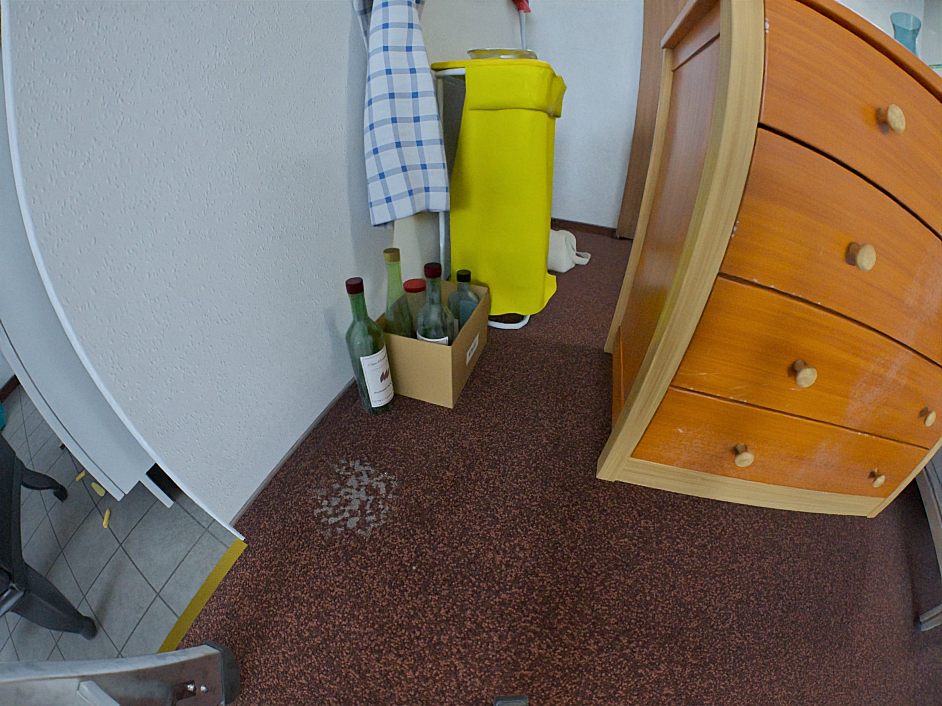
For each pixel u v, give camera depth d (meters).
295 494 0.539
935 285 0.144
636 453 0.513
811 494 0.419
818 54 0.120
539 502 0.545
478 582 0.434
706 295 0.330
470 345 0.761
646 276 0.619
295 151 0.410
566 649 0.345
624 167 1.556
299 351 0.538
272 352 0.477
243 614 0.351
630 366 0.622
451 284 0.856
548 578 0.436
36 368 0.216
